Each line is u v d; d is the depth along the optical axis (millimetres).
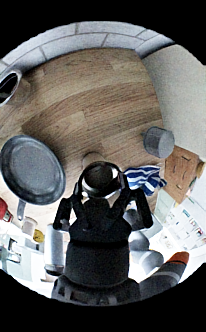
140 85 170
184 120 179
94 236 84
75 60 109
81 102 169
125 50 102
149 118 218
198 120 125
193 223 777
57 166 205
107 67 135
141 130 229
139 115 209
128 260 51
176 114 199
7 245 722
